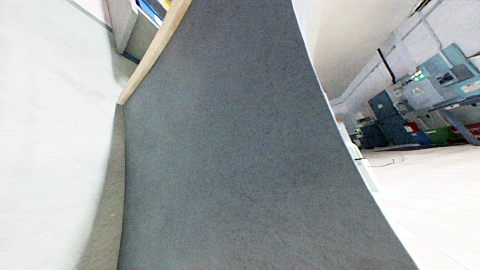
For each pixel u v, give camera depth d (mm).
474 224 618
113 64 453
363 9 2655
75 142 329
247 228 134
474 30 2476
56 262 280
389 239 82
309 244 102
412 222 637
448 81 2679
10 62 315
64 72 361
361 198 87
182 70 230
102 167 348
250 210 133
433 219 651
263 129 131
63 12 411
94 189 329
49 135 309
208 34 192
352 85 5363
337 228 93
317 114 104
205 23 197
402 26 3254
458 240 543
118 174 368
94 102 379
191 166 199
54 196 291
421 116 3377
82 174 322
